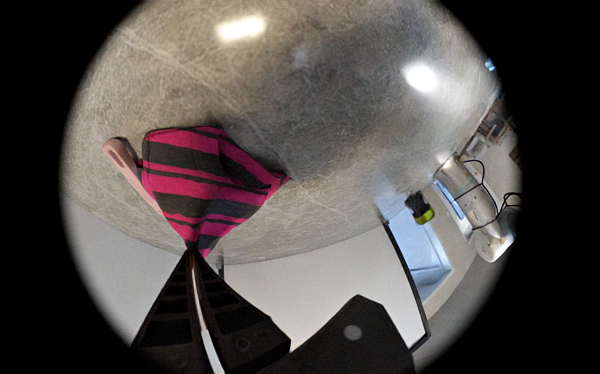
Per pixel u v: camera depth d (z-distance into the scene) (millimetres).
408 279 547
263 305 561
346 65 74
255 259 640
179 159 82
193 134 81
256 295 600
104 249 108
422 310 365
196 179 90
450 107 110
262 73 72
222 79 68
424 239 1769
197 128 81
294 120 106
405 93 95
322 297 585
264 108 92
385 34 51
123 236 181
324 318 498
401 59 67
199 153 91
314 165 156
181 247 313
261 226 267
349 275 657
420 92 93
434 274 1345
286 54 64
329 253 764
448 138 180
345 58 70
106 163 65
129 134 64
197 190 90
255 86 78
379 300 515
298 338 424
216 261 563
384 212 501
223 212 120
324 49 64
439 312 591
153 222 175
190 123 83
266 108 93
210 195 99
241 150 115
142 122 64
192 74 58
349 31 53
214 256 453
